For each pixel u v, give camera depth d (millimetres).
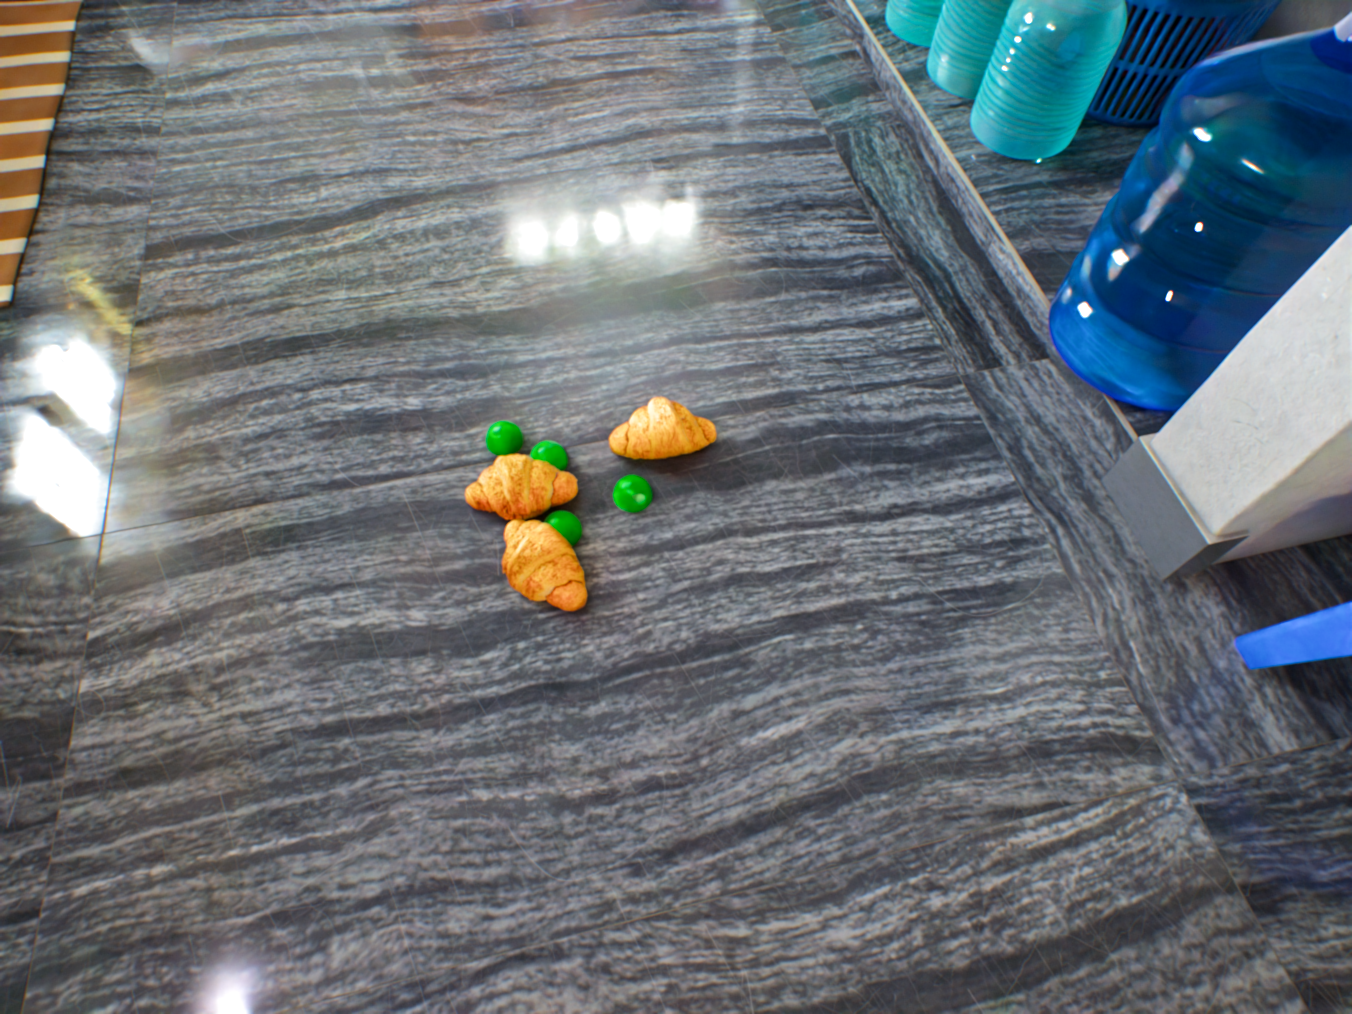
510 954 784
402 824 845
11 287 1241
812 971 776
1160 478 960
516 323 1213
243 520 1035
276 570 998
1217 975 777
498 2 1682
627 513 1042
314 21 1643
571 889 813
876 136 1451
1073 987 770
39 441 1099
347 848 833
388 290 1249
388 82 1534
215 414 1124
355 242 1305
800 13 1663
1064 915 802
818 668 934
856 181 1386
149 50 1581
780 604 976
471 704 912
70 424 1114
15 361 1172
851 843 836
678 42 1607
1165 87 1309
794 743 890
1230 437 859
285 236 1312
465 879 818
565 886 815
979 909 804
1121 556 1010
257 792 862
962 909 804
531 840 837
